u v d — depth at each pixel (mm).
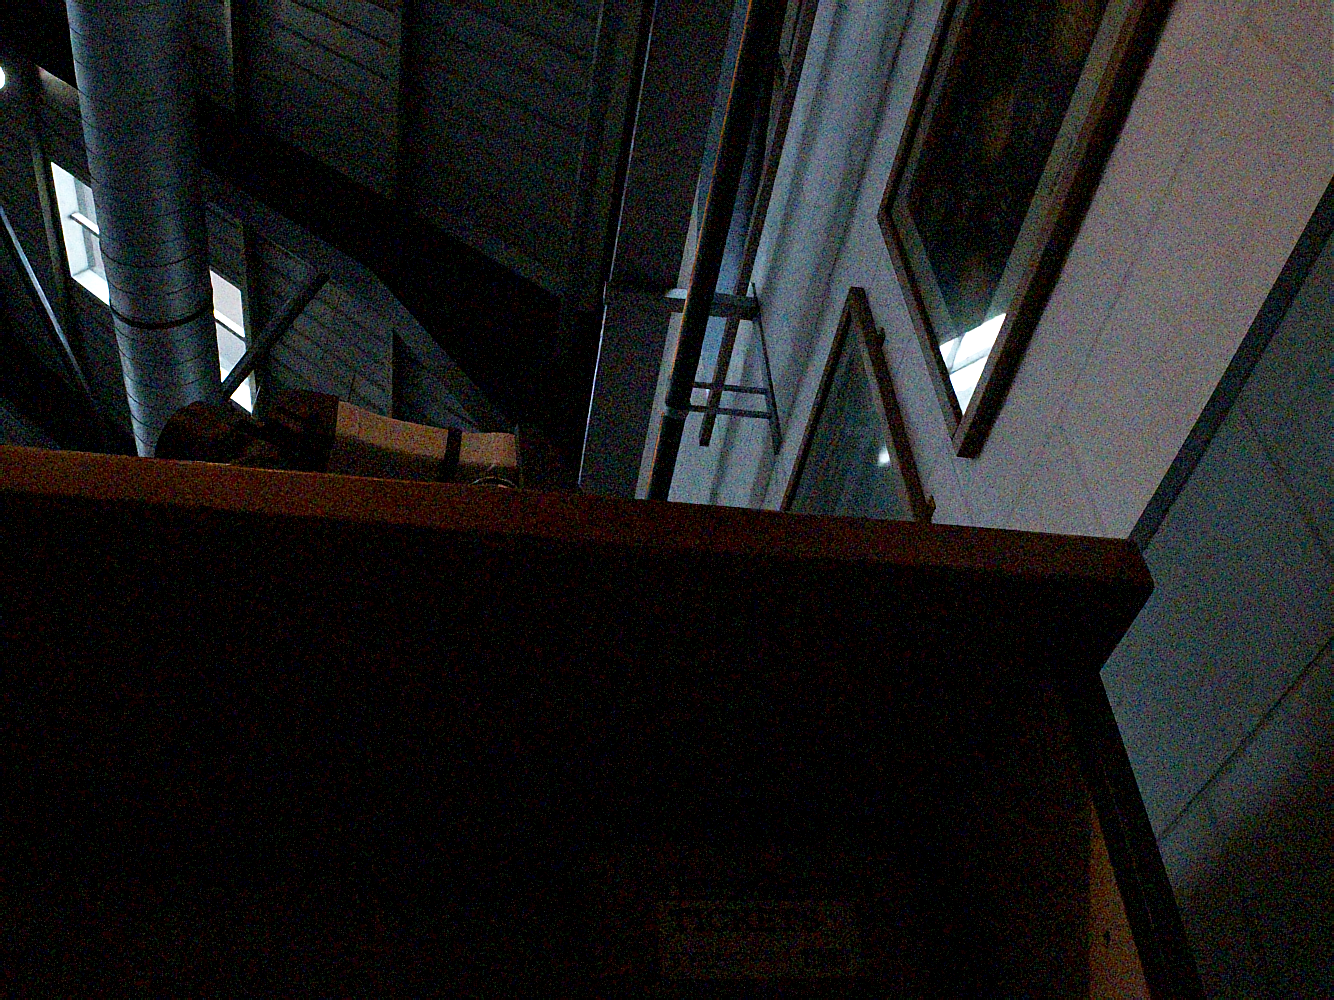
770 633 713
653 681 741
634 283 2721
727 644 718
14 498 602
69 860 881
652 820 863
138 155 4706
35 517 610
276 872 900
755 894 760
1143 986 587
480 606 681
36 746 765
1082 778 682
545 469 1146
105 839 857
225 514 621
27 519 611
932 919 883
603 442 3063
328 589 663
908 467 1616
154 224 4960
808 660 734
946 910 859
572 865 907
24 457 621
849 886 772
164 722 749
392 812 839
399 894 932
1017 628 725
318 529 630
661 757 803
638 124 2436
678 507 684
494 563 655
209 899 902
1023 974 724
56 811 827
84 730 753
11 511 606
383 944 905
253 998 851
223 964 866
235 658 704
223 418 1042
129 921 873
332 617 681
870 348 1805
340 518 632
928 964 880
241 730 758
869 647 729
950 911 851
